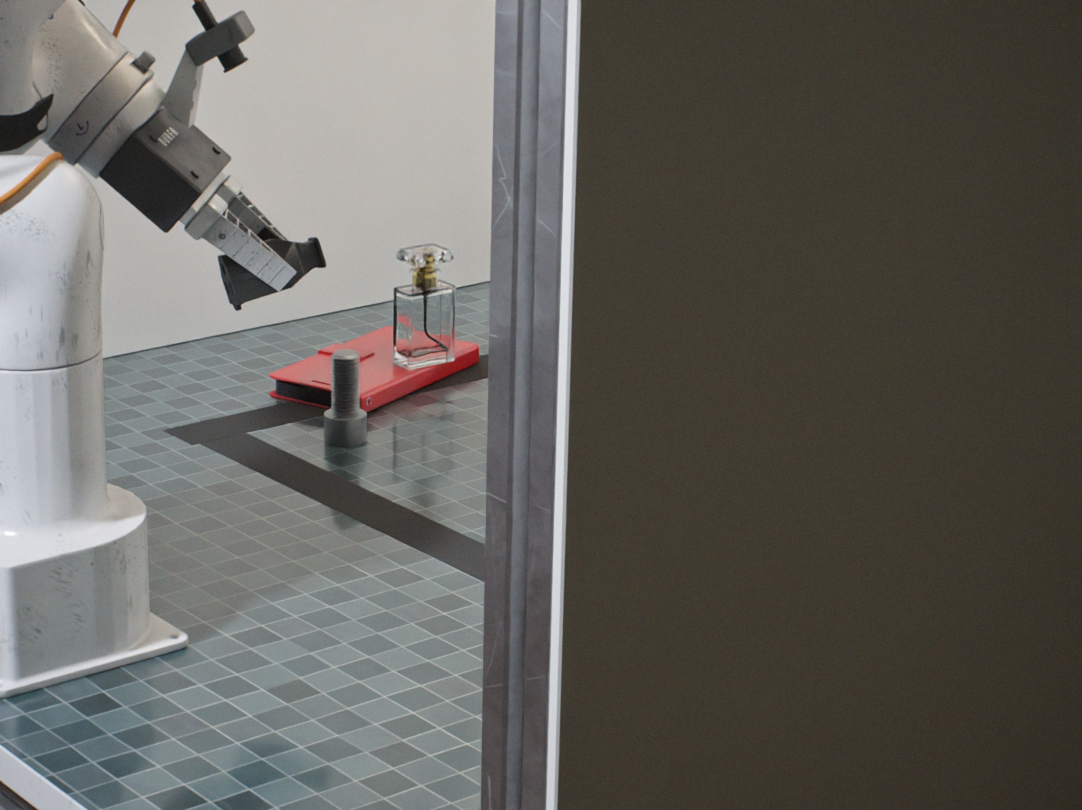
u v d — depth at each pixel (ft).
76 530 4.596
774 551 3.245
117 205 6.330
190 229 4.992
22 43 4.685
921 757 3.570
